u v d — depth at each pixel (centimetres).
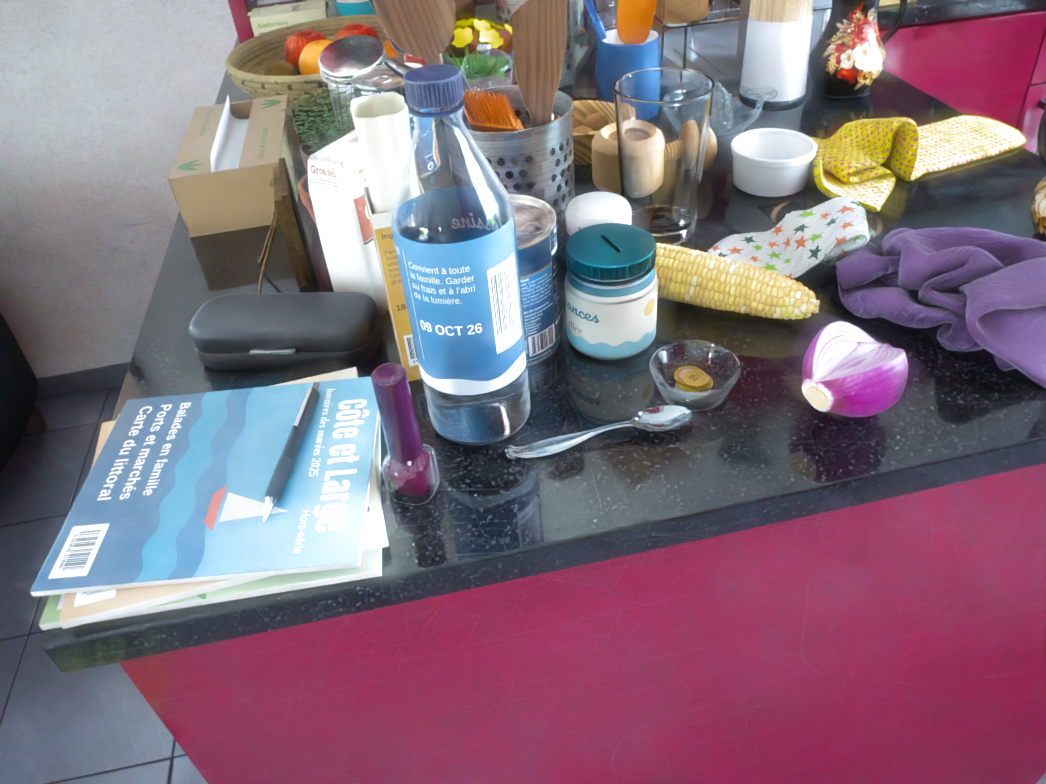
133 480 54.9
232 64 117.7
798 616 64.8
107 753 136.2
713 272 66.4
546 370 64.2
